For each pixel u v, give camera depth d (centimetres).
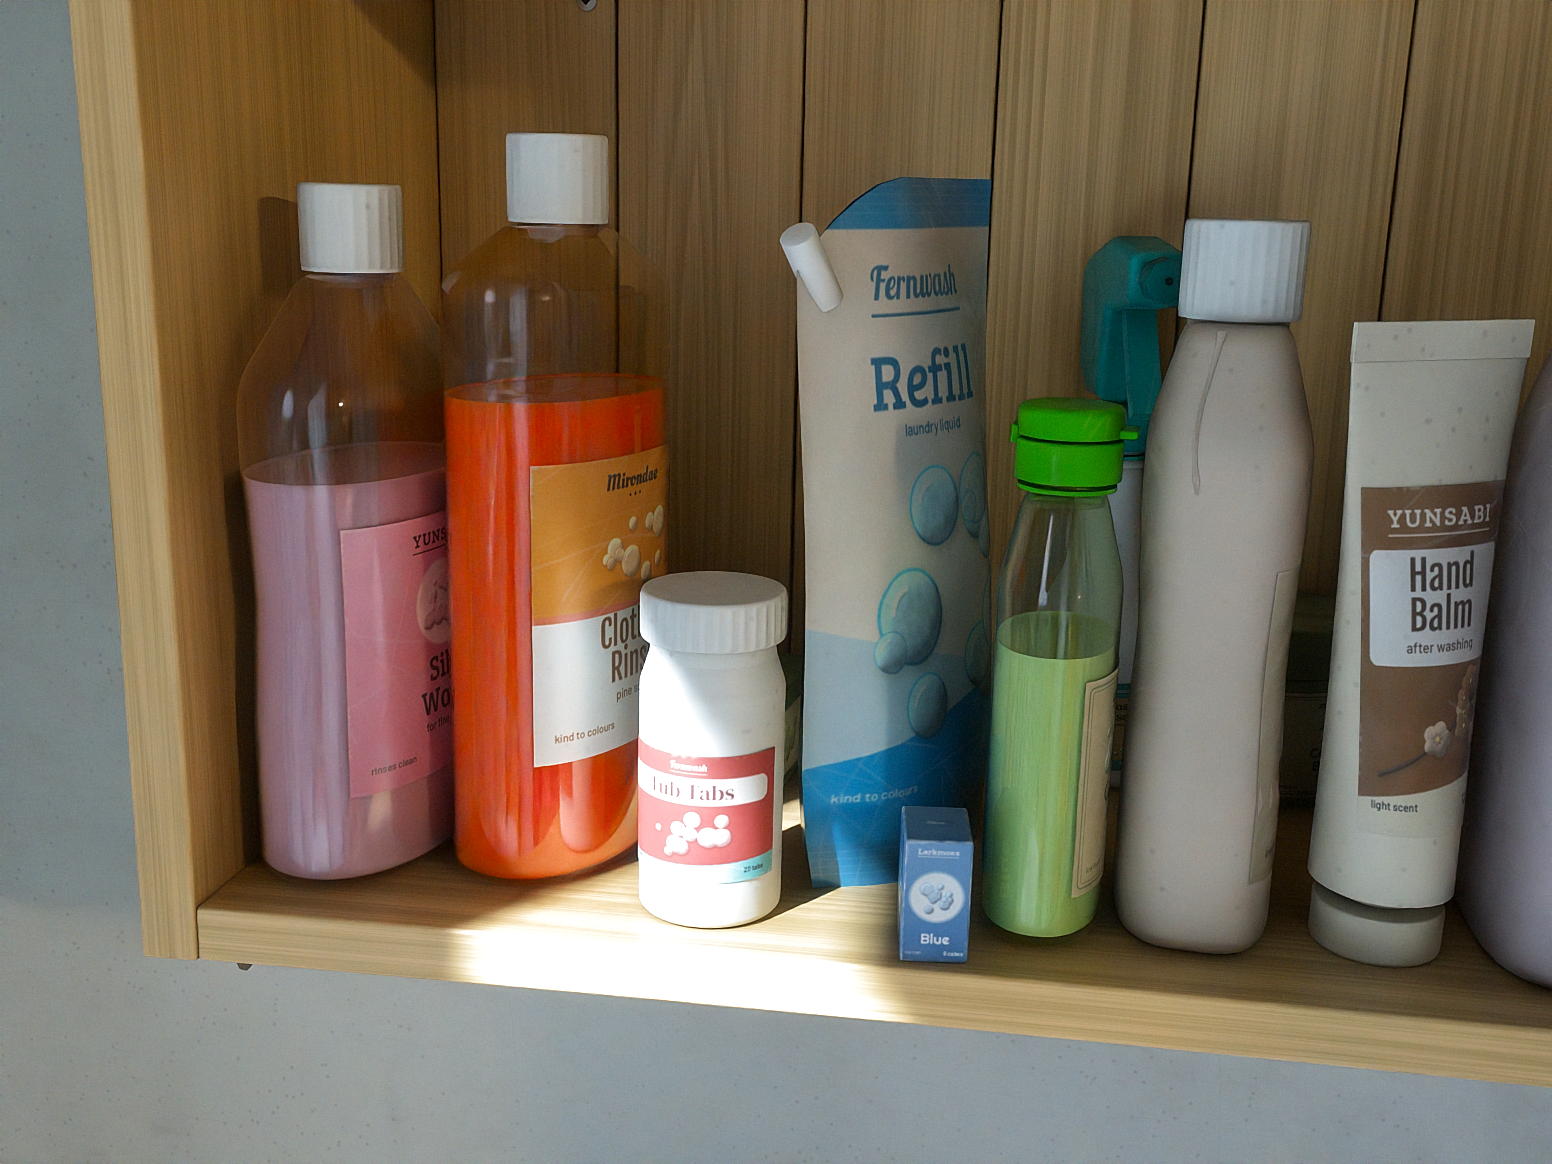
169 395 51.5
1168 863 52.5
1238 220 50.3
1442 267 68.4
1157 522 50.9
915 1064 81.7
